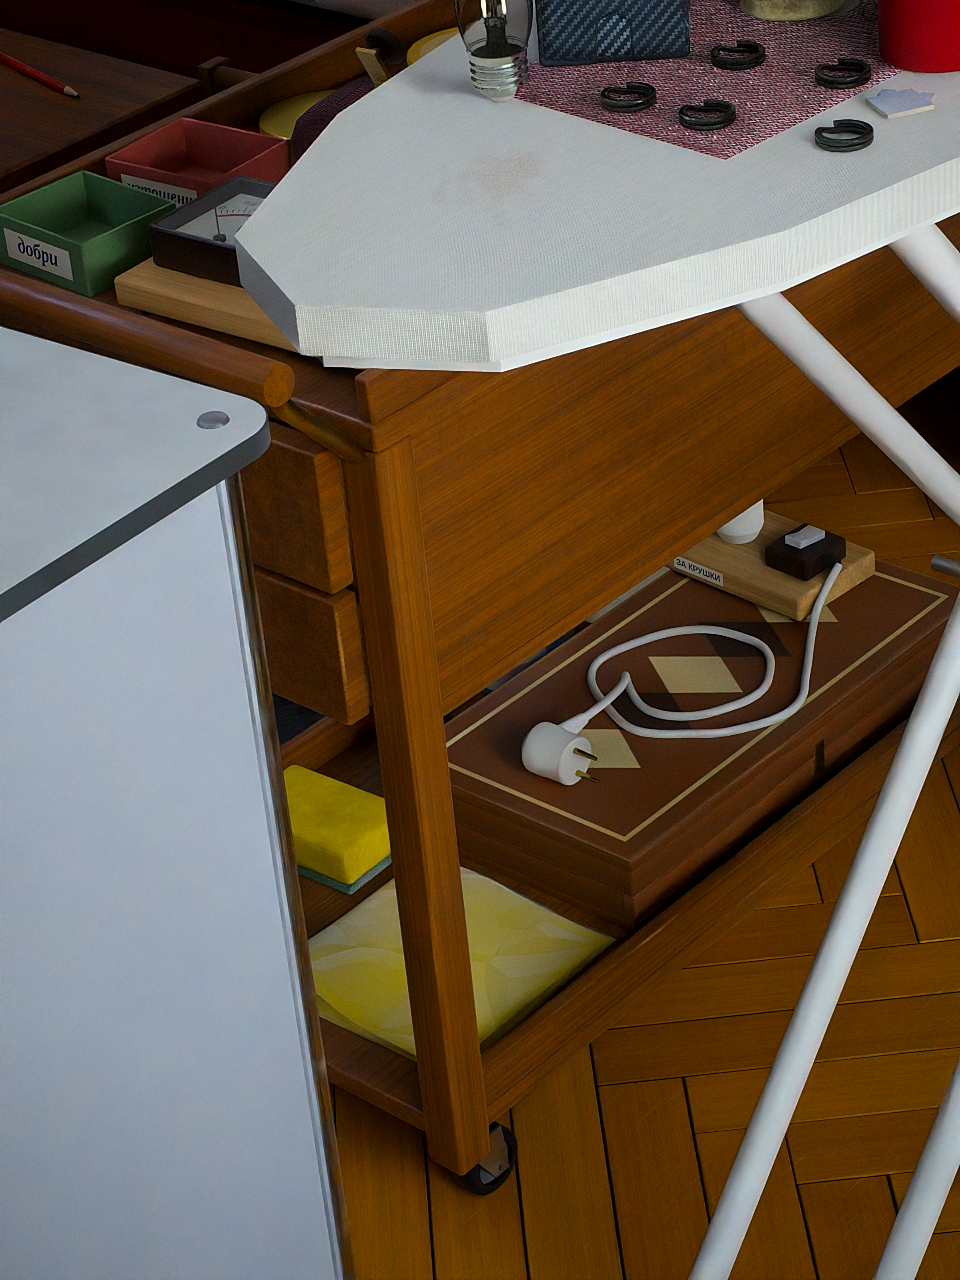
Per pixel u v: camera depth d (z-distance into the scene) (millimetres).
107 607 1067
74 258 1844
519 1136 2081
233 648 1128
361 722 2329
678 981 2209
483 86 1376
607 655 2285
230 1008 1185
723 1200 1813
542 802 2137
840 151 1303
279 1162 1238
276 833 1176
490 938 2093
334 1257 1286
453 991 1887
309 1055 1232
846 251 1269
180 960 1152
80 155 2403
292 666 1799
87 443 1081
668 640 2304
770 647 2283
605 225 1262
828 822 2177
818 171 1289
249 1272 1242
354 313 1217
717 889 2091
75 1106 1125
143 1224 1177
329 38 2897
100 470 1062
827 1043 2135
